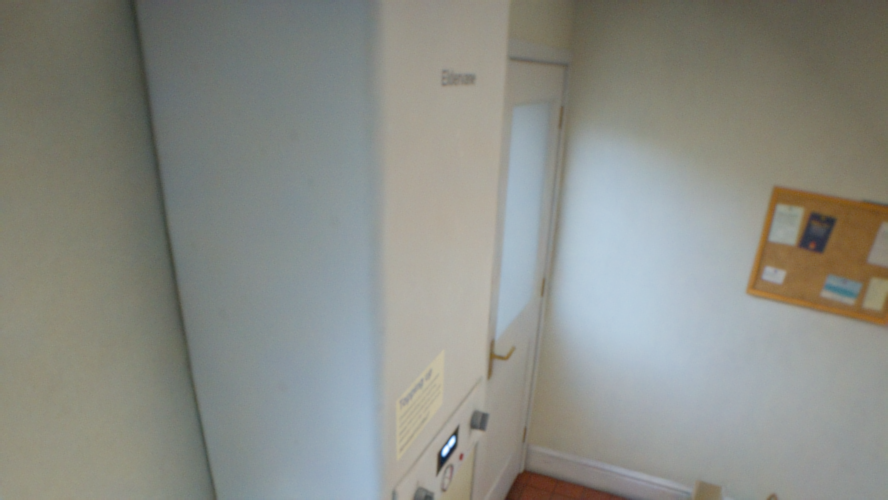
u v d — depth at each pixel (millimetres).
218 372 763
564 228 2586
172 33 525
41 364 583
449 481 975
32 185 510
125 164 598
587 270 2648
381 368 661
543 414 3175
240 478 860
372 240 574
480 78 673
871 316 2172
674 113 2120
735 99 1995
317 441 754
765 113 1975
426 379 783
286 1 467
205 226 644
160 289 706
